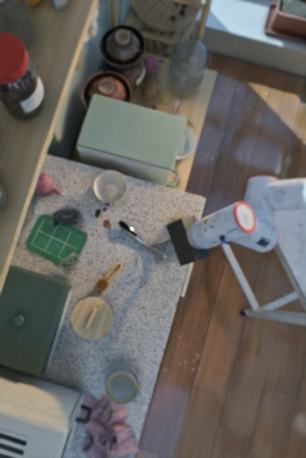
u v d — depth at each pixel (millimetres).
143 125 1054
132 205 1060
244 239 782
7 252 605
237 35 1856
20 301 926
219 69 2016
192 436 1813
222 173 1953
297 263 1133
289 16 1715
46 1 652
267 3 1861
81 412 999
